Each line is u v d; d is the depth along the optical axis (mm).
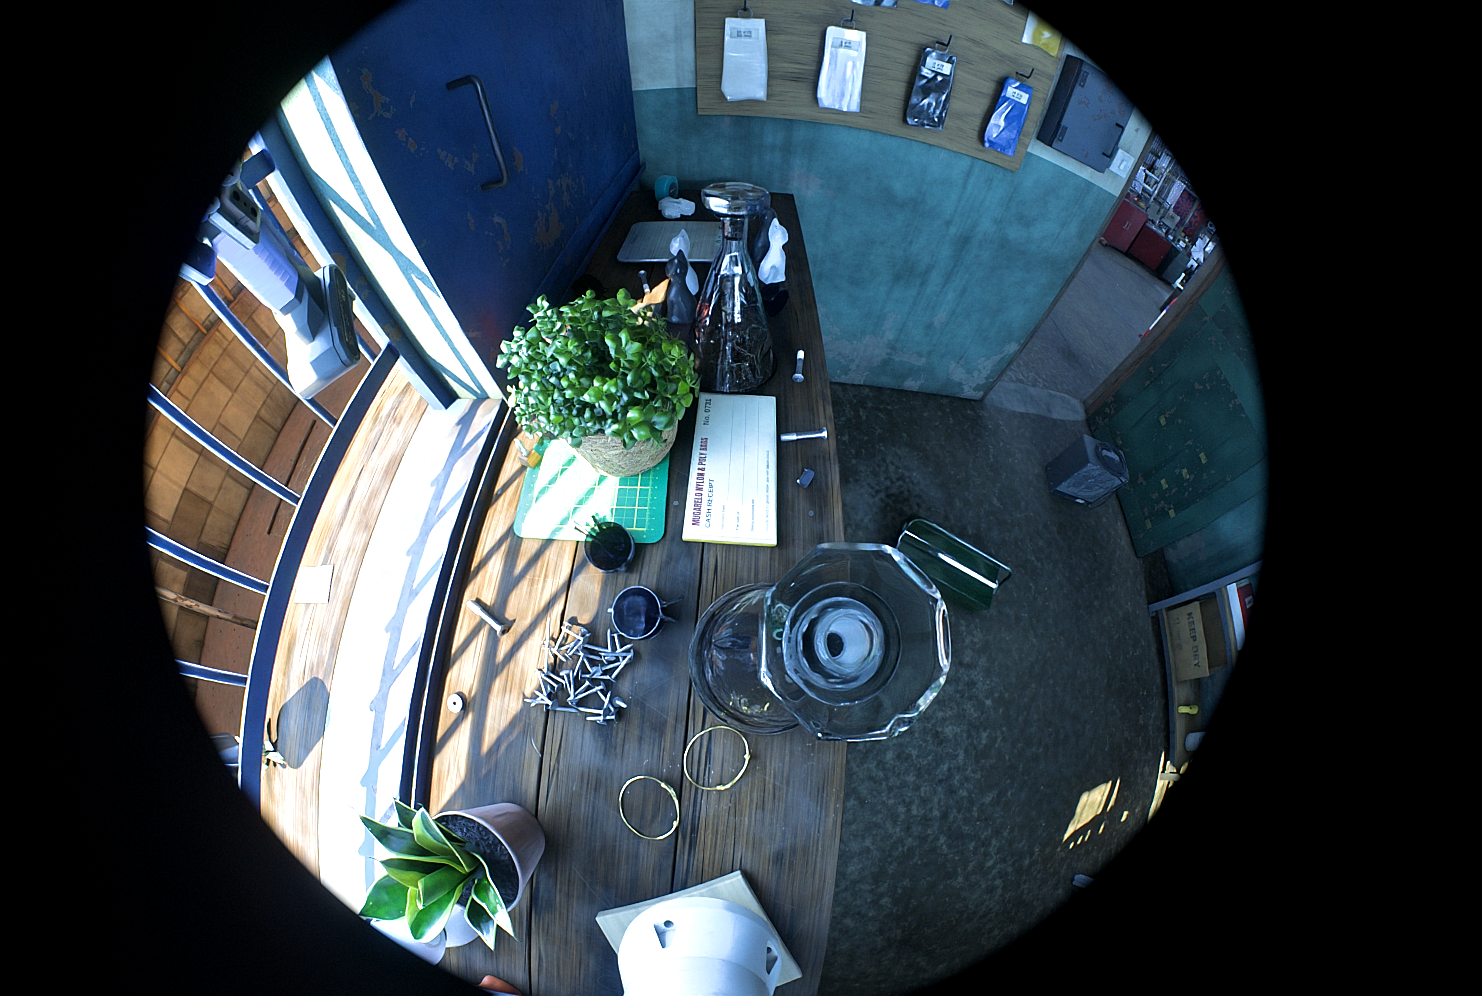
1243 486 646
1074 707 981
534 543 408
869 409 1683
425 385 454
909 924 664
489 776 283
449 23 179
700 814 275
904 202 964
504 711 318
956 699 1074
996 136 661
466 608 369
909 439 1602
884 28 517
